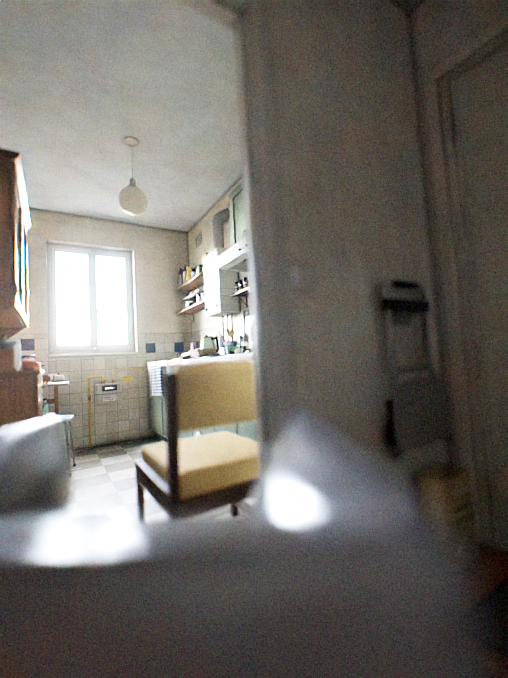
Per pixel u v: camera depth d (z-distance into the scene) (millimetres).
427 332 1432
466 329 1468
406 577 207
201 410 1223
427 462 1449
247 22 1148
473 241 1440
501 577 1219
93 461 3048
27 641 202
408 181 1551
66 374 3549
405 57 1624
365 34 1473
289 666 198
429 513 249
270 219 1096
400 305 1343
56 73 1943
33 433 740
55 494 660
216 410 1255
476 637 205
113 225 3931
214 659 199
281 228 1137
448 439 1399
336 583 206
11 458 613
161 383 3229
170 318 4194
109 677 198
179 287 4092
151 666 199
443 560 211
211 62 1928
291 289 1137
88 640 201
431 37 1582
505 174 1335
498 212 1358
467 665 201
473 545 1318
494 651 925
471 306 1448
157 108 2250
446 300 1527
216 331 3671
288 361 1086
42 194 3259
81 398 3603
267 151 1112
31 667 200
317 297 1196
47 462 689
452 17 1499
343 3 1411
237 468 1300
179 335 4228
